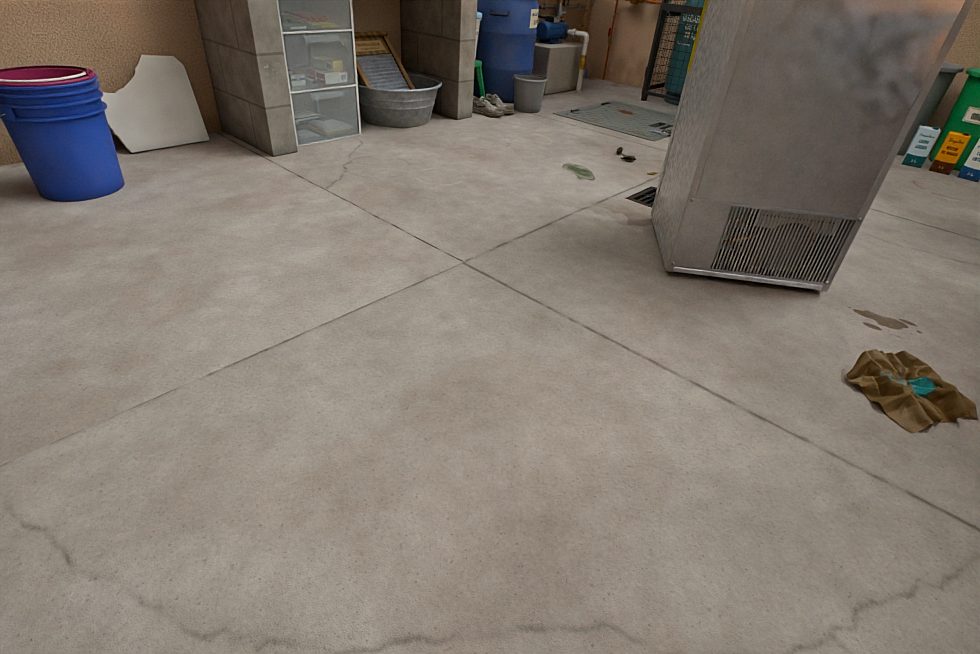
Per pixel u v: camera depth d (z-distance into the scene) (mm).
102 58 2094
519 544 852
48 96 1595
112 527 830
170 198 1863
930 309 1567
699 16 3366
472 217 1896
